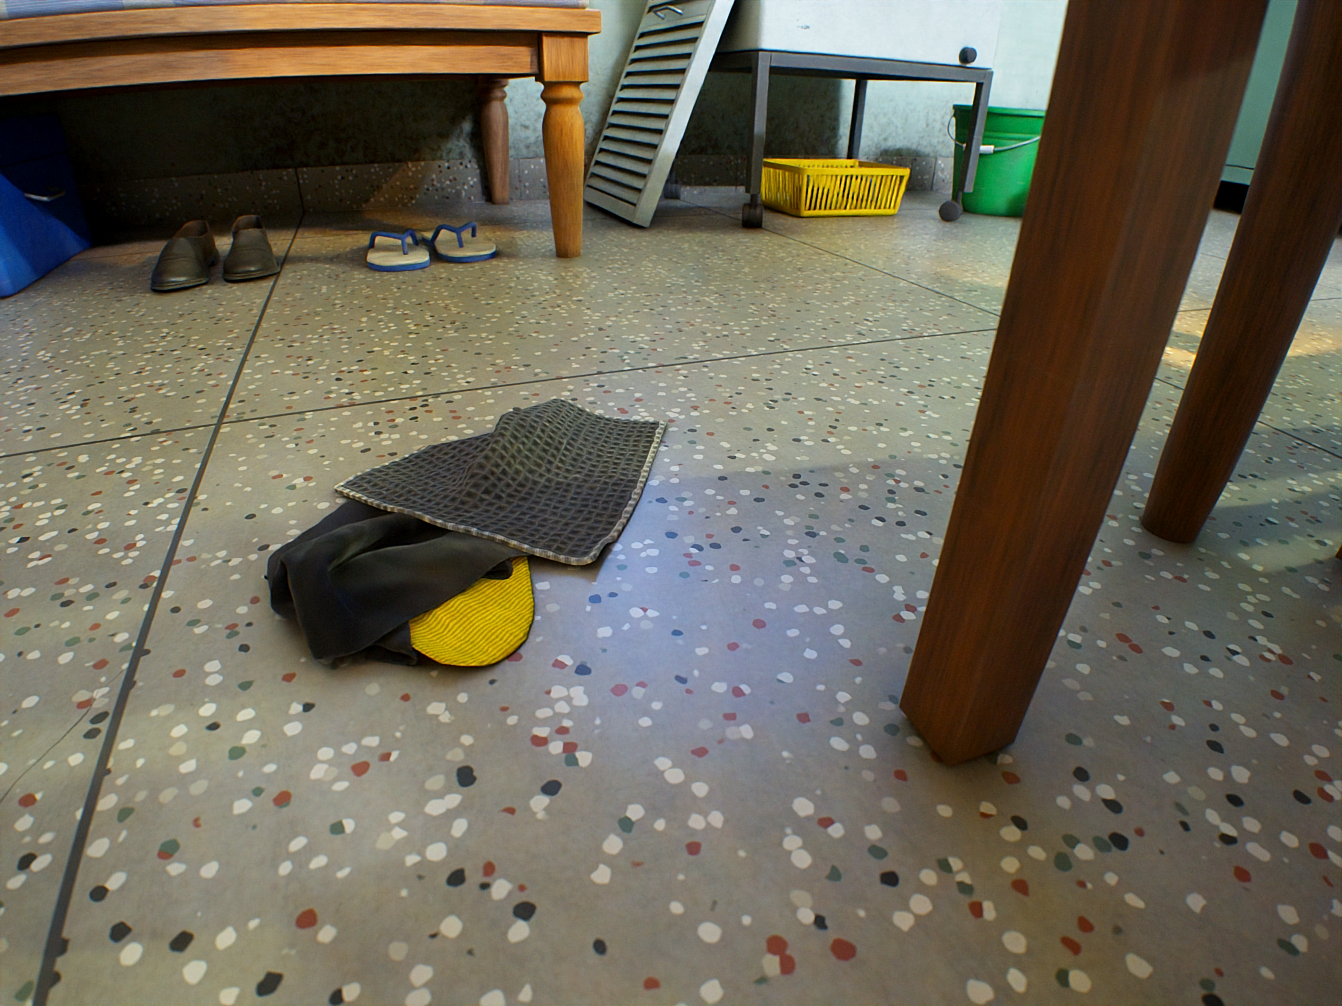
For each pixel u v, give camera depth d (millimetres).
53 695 311
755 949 228
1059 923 234
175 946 218
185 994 205
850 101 1936
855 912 239
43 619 356
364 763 289
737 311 889
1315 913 231
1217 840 260
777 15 1230
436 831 263
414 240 1146
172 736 295
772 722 314
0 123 950
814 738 307
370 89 1503
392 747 296
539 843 260
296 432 562
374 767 287
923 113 2037
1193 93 166
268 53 867
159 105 1364
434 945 225
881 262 1179
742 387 664
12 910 221
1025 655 267
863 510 475
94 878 236
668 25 1415
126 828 255
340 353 729
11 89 771
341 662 340
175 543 423
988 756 298
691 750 300
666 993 215
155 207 1443
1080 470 223
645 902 241
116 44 796
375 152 1568
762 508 475
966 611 265
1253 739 304
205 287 975
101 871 238
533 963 222
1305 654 353
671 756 297
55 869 237
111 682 320
